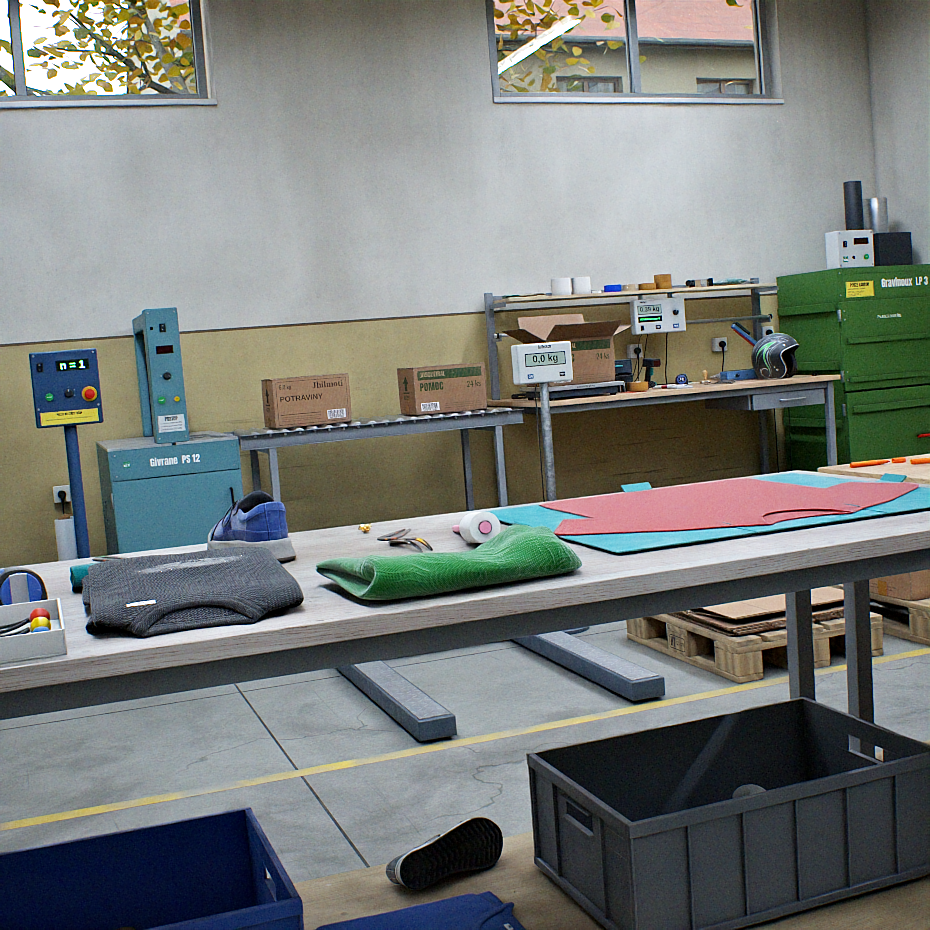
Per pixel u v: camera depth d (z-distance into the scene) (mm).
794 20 7727
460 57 6973
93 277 6354
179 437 5628
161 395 5588
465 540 1977
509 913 2025
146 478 5918
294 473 6788
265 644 1411
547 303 7252
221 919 1615
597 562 1685
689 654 4357
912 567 1774
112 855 1942
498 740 3660
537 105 7154
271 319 6692
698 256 7585
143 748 3837
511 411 6459
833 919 1924
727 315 7682
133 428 6473
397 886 2183
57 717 4266
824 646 4162
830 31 7825
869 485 2170
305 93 6679
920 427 7396
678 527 1873
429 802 3189
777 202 7760
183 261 6509
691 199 7544
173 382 5603
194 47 6538
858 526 1812
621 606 1611
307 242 6734
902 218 7814
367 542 2037
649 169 7432
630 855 1831
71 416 4819
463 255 7052
